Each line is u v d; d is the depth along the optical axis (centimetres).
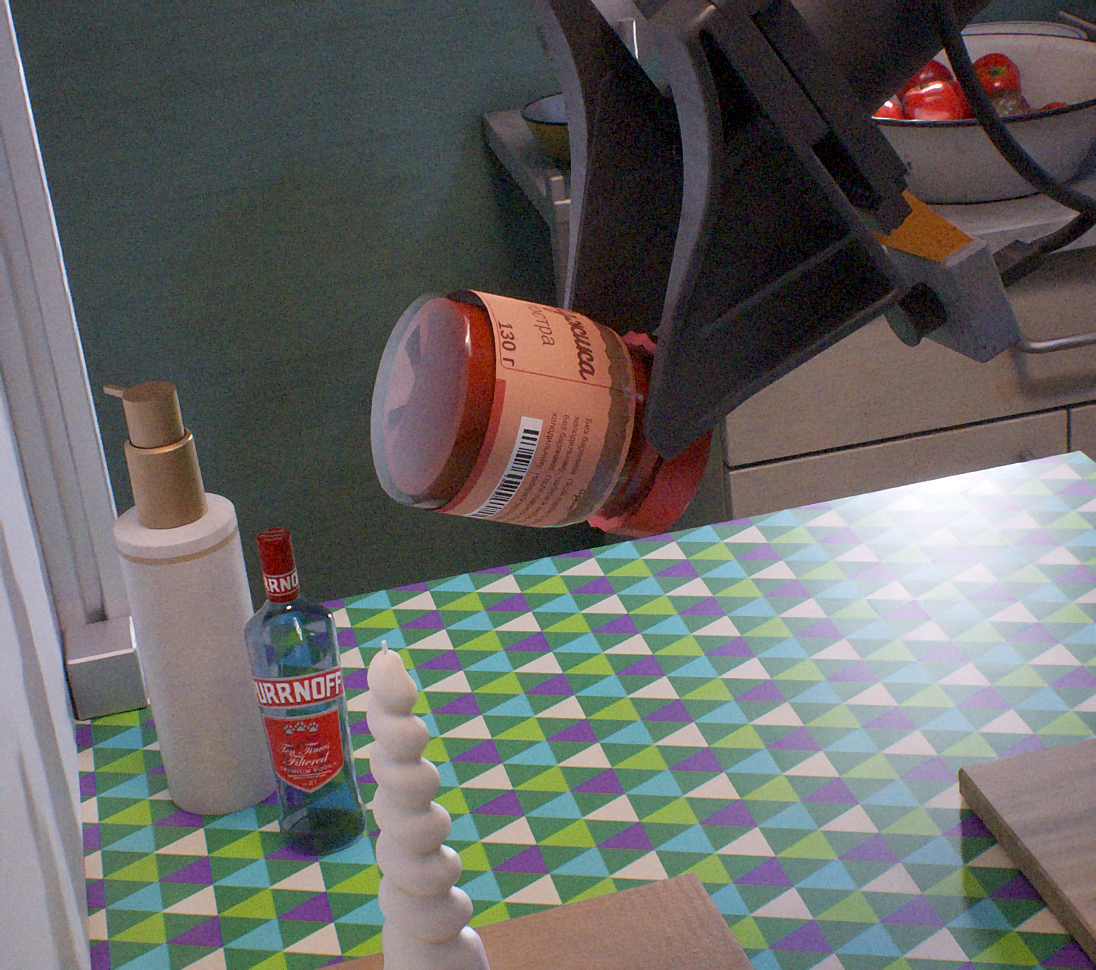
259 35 207.3
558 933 87.3
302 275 218.0
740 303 56.1
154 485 92.9
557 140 190.3
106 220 211.6
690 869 91.0
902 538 117.2
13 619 84.6
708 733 100.9
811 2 56.0
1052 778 91.7
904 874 89.0
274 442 224.8
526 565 119.1
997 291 61.7
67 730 101.8
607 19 165.2
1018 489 121.2
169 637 94.8
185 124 209.4
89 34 204.0
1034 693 101.0
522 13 211.7
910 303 62.3
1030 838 87.9
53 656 102.2
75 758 103.4
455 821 96.3
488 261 221.5
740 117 53.9
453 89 213.4
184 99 208.4
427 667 109.6
